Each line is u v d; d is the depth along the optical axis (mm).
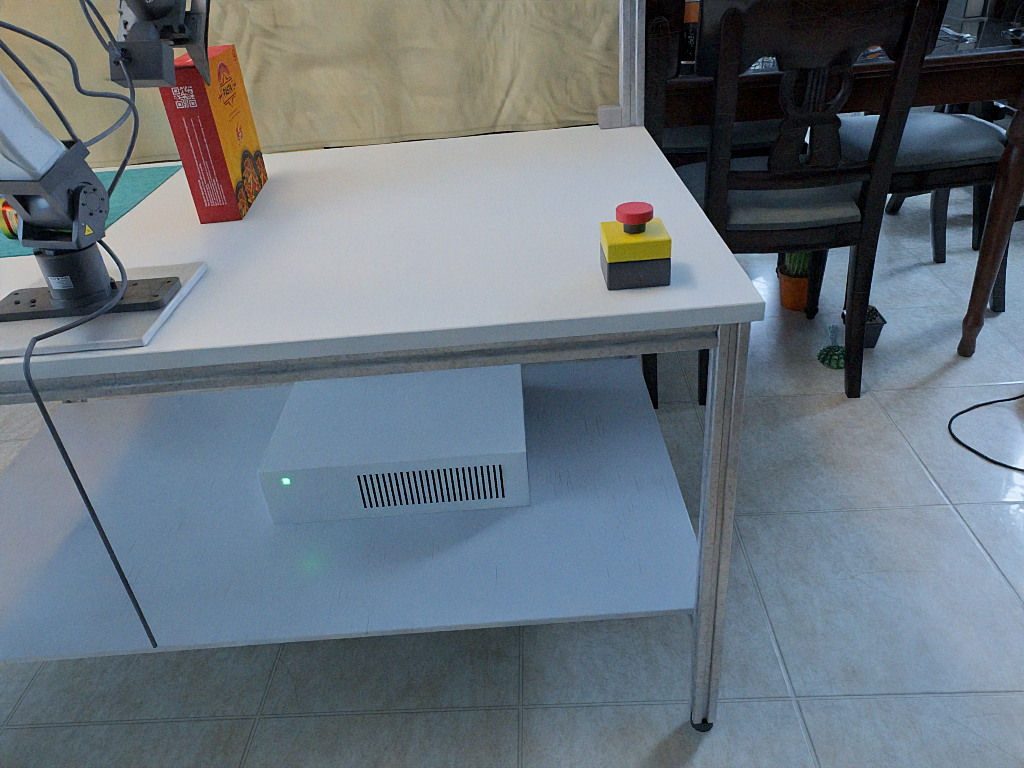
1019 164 1725
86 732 1260
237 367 827
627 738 1170
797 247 1716
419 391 1414
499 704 1237
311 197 1220
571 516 1261
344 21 1370
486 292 861
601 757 1147
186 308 891
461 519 1277
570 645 1324
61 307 867
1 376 817
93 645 1114
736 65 1497
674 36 1492
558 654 1310
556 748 1165
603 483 1326
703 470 943
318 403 1408
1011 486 1572
